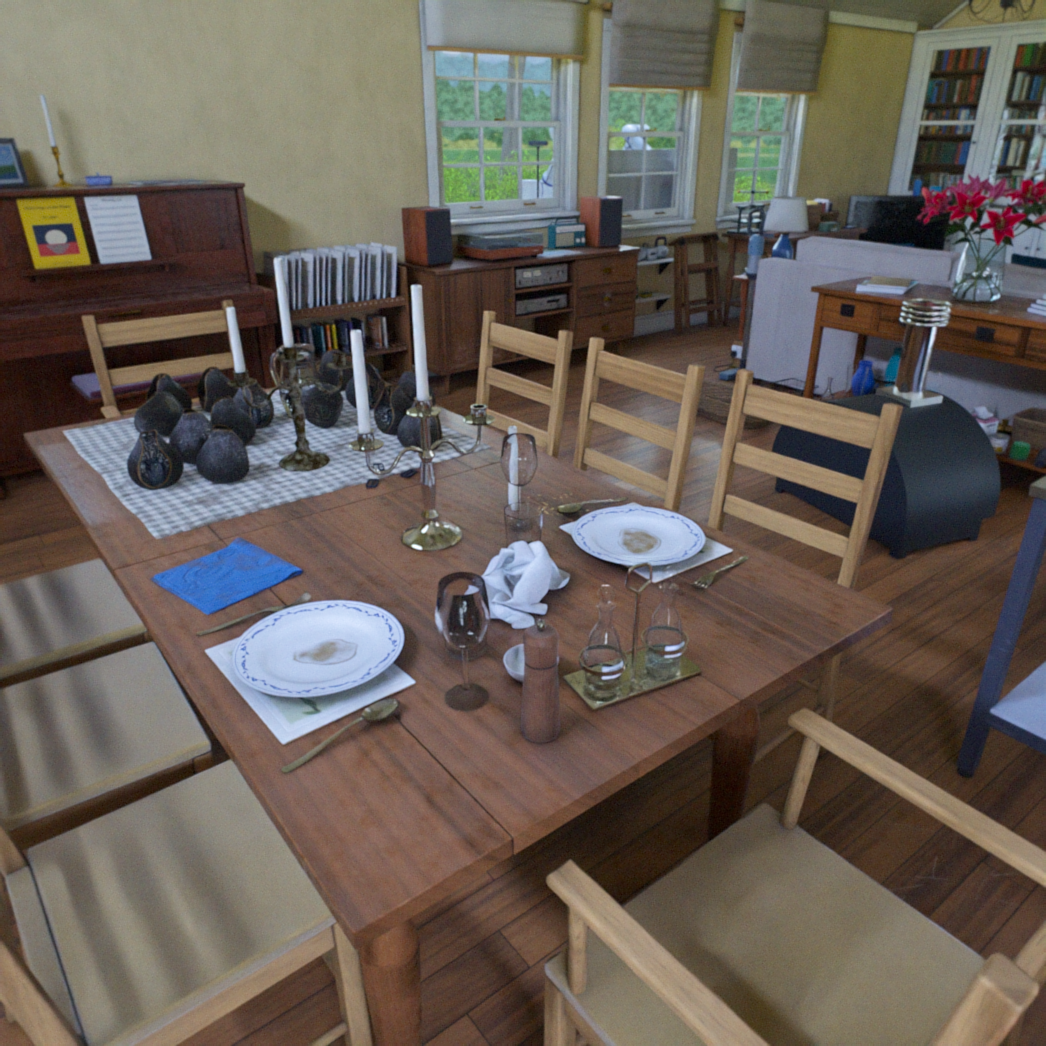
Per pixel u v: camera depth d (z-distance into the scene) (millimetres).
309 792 1034
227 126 4308
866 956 1155
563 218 5669
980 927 1718
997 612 2842
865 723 2311
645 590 1487
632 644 1225
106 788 1476
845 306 4143
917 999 1098
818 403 1928
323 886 906
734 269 6821
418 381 1532
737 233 6620
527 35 5133
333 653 1288
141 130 4075
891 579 3054
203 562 1577
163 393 2220
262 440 2215
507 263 5082
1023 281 4066
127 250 3854
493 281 5077
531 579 1407
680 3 5715
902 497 3078
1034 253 7221
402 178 5005
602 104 5708
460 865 930
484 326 2759
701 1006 868
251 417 2262
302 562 1587
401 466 2038
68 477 1982
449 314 4962
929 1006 1089
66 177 3950
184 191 3955
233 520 1760
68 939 1182
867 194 8022
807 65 6739
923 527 3139
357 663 1262
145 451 1954
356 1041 1366
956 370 4307
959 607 2873
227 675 1249
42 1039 982
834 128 7369
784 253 5473
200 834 1359
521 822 988
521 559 1443
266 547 1645
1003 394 4151
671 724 1151
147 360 4111
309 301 4568
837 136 7434
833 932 1190
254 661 1252
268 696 1202
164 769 1544
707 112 6359
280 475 1988
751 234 5150
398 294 4925
